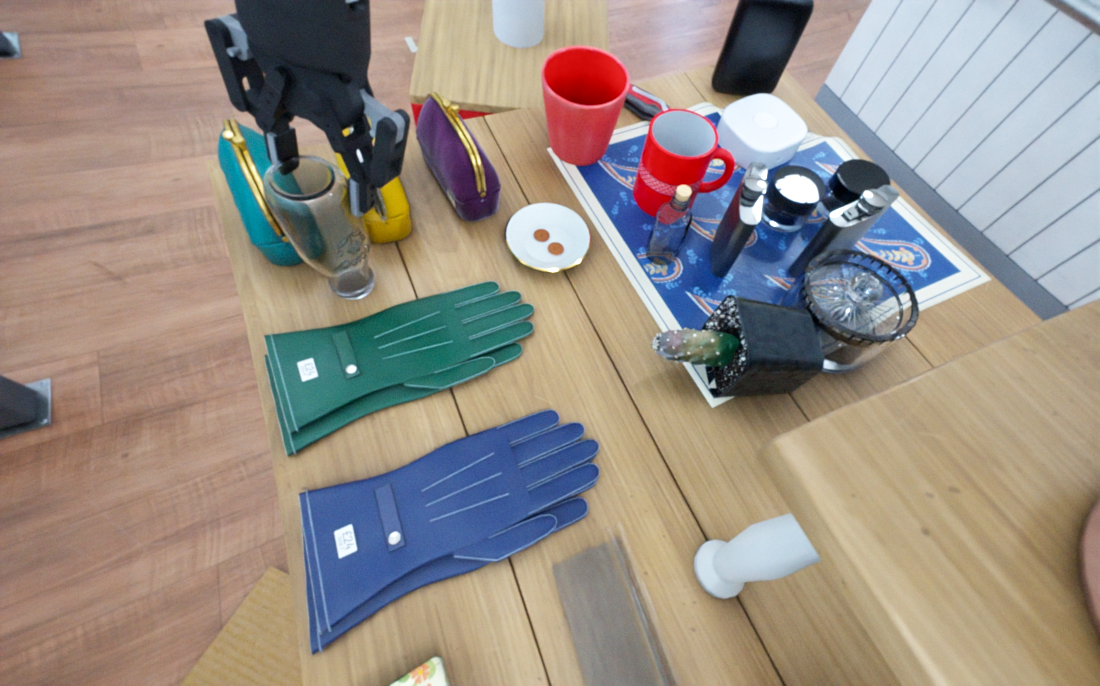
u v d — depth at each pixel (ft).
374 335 1.678
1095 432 0.879
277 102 1.309
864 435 0.830
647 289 1.952
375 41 6.530
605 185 2.203
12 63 5.588
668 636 1.394
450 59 3.073
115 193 4.995
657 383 1.757
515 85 3.035
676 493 1.577
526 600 1.395
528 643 1.351
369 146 1.396
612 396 1.713
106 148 5.230
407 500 1.439
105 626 3.440
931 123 5.576
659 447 1.644
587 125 2.020
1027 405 0.890
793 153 2.353
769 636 1.424
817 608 1.473
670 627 1.404
